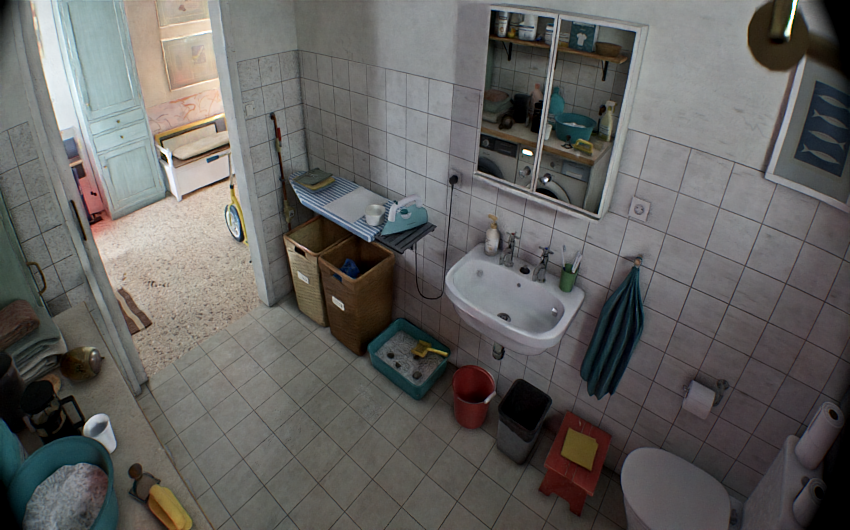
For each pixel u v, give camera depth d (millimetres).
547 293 1834
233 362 2610
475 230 2135
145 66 4063
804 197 1161
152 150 4046
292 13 2467
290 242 2693
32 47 1503
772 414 1437
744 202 1297
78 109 3509
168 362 2581
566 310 1725
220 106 4856
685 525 1395
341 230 2891
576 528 1854
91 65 3356
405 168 2312
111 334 2135
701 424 1663
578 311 1785
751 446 1534
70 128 3656
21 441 1080
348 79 2363
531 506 1944
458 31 1804
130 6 3755
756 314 1379
